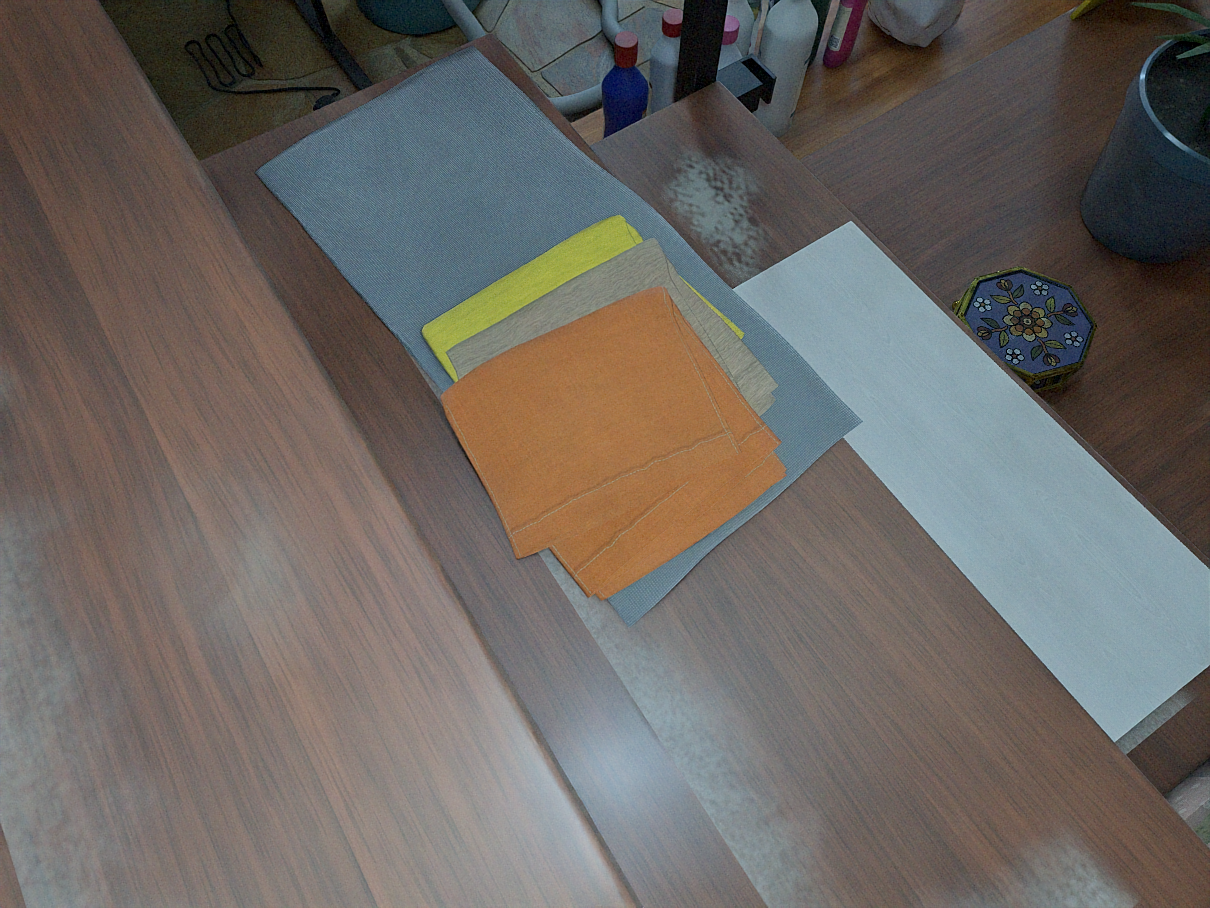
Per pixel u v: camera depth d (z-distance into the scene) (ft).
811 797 1.516
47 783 0.957
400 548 1.073
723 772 1.534
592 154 2.188
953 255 3.536
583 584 1.669
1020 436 2.505
